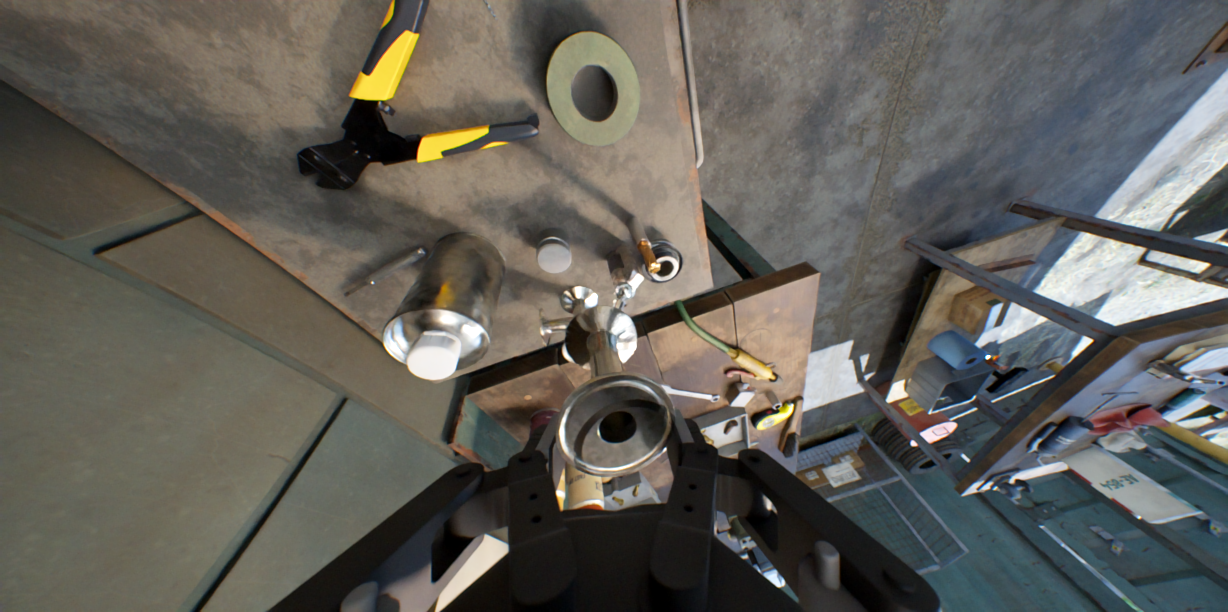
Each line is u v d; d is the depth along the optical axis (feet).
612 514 0.304
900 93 4.485
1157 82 5.366
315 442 1.192
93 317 0.885
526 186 1.159
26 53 0.835
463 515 0.349
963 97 4.734
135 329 0.928
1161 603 8.989
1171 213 7.412
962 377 7.175
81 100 0.879
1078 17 4.497
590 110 1.065
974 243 5.736
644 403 0.444
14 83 0.866
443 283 0.950
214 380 1.012
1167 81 5.398
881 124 4.669
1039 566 9.577
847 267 6.271
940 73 4.453
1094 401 4.901
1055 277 8.005
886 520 10.752
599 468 0.464
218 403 1.002
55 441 0.795
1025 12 4.291
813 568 0.277
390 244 1.181
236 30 0.843
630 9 0.948
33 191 0.898
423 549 0.292
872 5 3.812
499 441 2.114
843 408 10.038
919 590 0.239
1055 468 7.023
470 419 1.908
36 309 0.833
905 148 4.992
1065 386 4.694
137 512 0.844
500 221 1.212
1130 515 7.946
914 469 10.512
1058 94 5.078
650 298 1.603
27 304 0.828
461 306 0.909
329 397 1.267
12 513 0.743
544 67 0.978
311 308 1.325
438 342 0.860
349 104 0.944
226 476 0.971
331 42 0.874
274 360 1.152
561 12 0.920
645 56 1.016
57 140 0.963
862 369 8.822
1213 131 6.247
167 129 0.922
